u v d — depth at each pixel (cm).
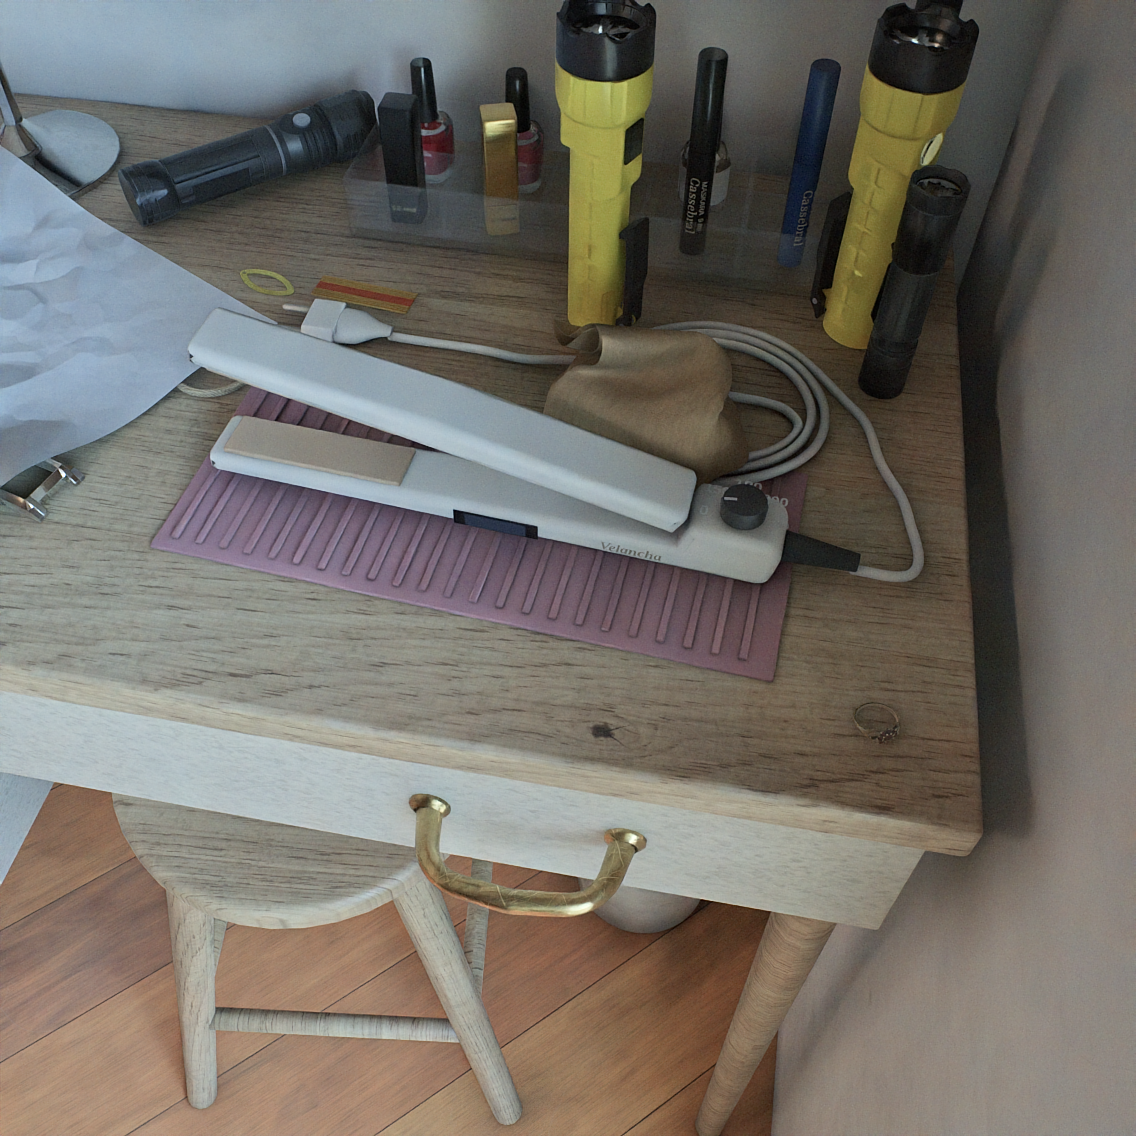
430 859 52.7
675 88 72.3
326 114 72.3
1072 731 44.6
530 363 62.4
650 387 55.5
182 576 53.2
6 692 54.3
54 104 79.7
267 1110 108.8
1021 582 54.4
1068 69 59.5
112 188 73.2
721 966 118.1
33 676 49.9
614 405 54.8
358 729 48.3
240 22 74.1
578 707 49.0
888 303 57.2
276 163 71.7
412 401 50.6
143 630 51.2
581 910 51.6
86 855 125.0
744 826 51.0
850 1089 75.5
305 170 73.3
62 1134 107.2
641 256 59.6
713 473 55.0
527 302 66.3
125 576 53.2
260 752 54.2
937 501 56.8
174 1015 114.3
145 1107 108.8
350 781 54.8
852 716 48.8
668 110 73.5
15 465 55.9
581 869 57.7
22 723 56.6
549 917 121.3
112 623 51.5
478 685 49.6
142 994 115.6
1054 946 43.0
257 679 49.7
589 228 59.0
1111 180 49.8
